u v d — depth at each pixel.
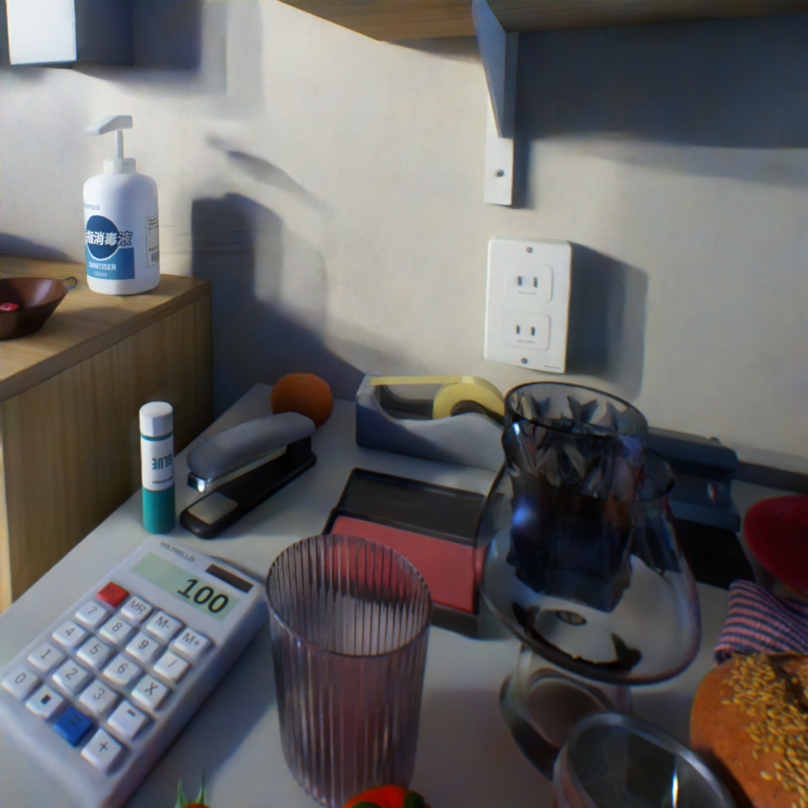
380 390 0.627
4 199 0.910
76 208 0.849
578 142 0.568
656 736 0.217
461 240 0.624
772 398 0.525
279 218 0.713
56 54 0.700
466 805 0.289
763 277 0.518
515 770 0.304
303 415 0.608
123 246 0.680
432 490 0.520
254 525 0.484
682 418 0.555
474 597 0.393
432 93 0.622
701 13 0.477
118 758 0.297
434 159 0.628
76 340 0.554
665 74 0.533
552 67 0.571
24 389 0.493
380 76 0.643
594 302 0.576
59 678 0.336
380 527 0.458
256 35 0.701
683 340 0.548
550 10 0.452
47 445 0.518
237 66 0.716
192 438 0.735
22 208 0.895
